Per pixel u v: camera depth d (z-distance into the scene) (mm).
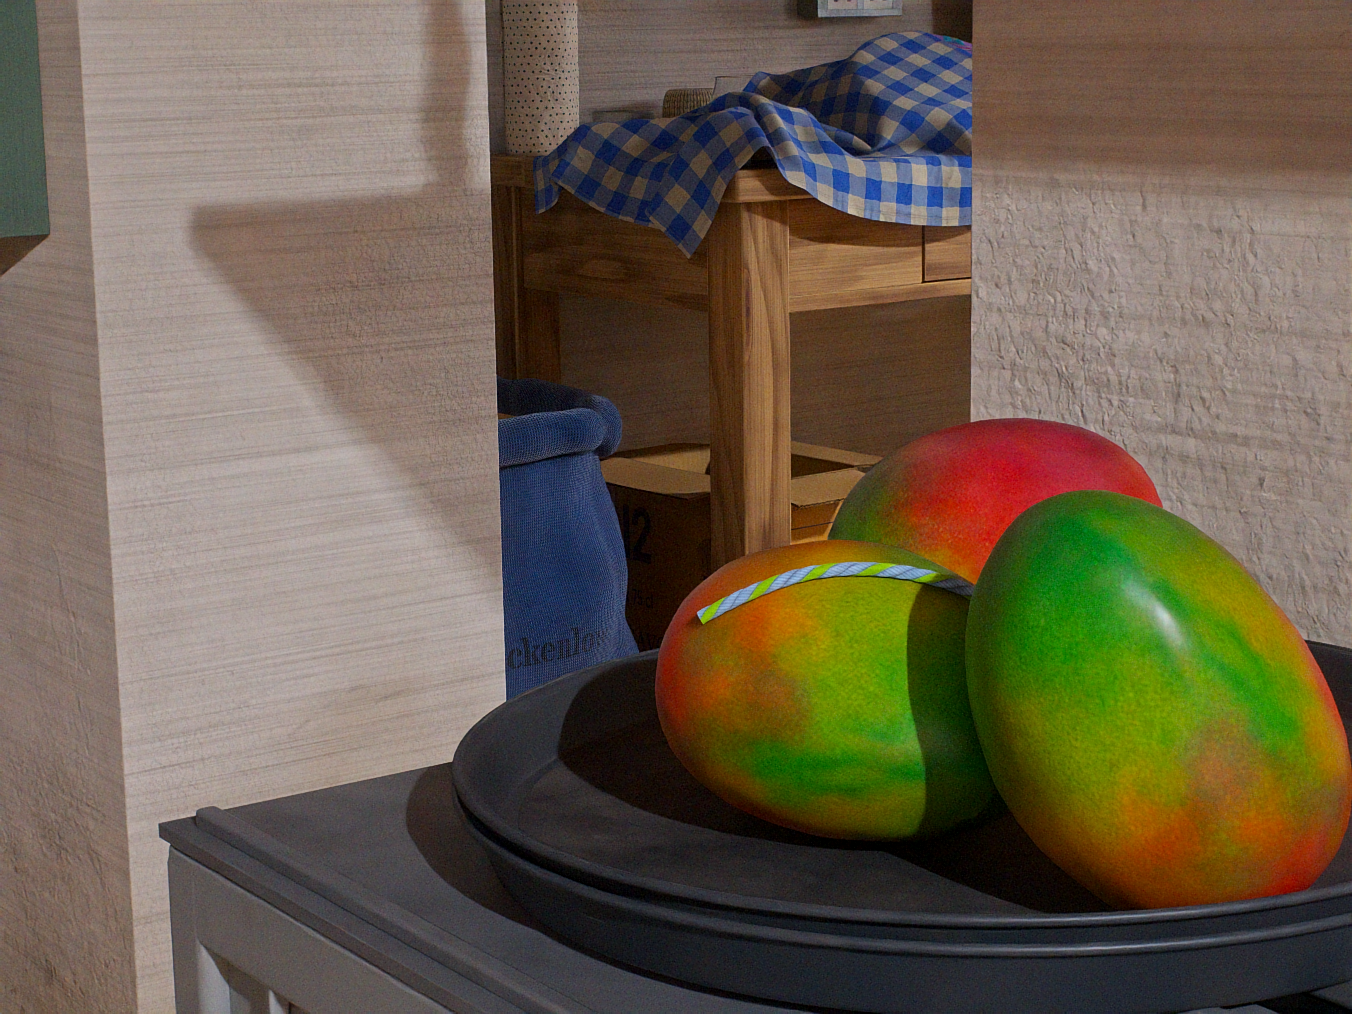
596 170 2781
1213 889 619
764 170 2635
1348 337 941
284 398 1978
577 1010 637
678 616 734
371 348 2018
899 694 685
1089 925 613
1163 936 618
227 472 1958
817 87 2921
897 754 682
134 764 1946
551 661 2565
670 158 2725
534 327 3056
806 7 3303
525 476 2546
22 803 2128
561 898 681
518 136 2986
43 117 1910
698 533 2923
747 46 3283
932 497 865
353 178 1987
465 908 730
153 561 1931
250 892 764
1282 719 611
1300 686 618
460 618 2105
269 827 807
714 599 721
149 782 1956
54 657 2028
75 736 2013
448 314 2057
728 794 720
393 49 1992
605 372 3222
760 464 2718
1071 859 638
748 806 721
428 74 2014
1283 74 950
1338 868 699
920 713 683
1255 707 608
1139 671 605
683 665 715
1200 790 606
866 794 692
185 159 1900
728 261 2685
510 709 825
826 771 692
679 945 651
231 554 1970
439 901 736
